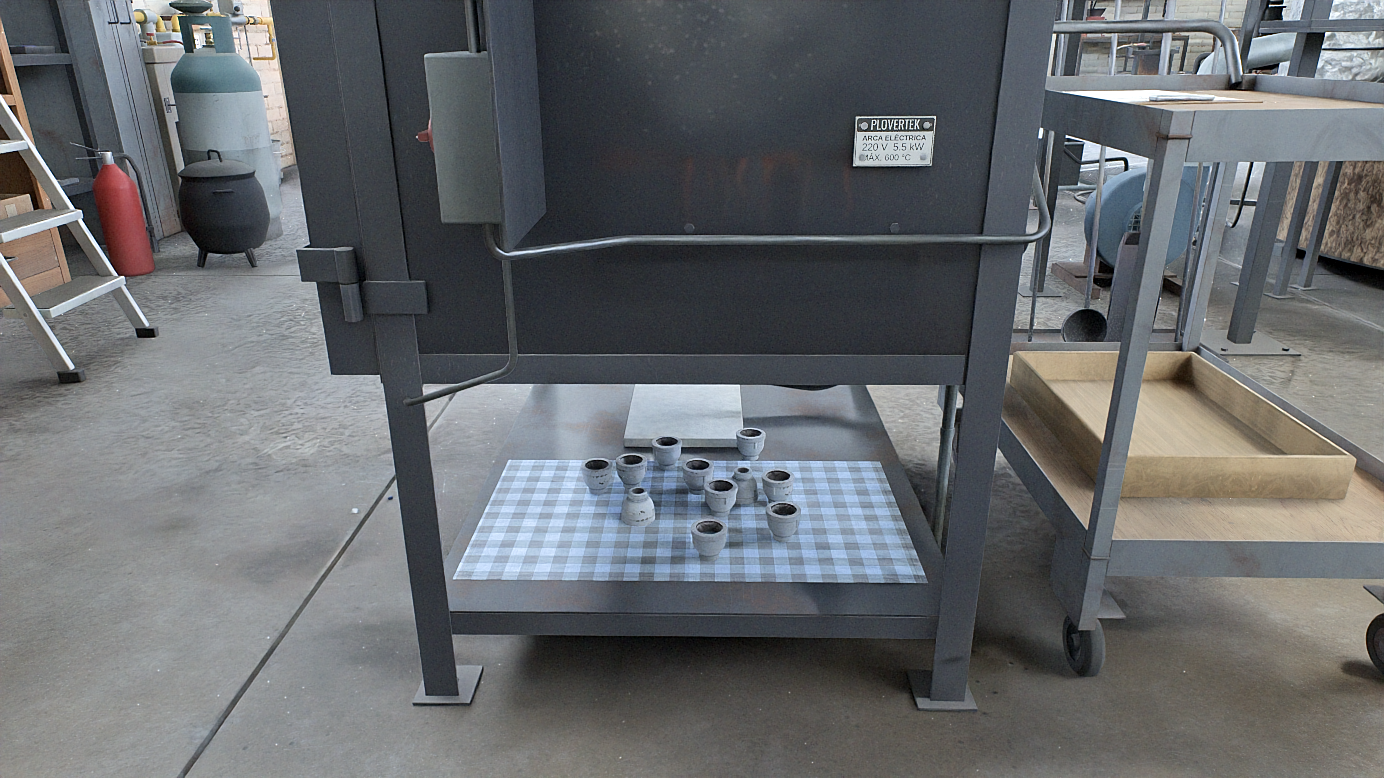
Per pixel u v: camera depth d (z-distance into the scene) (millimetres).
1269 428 1588
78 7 3926
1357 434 2222
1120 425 1187
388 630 1514
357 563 1706
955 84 1028
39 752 1267
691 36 1016
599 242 1048
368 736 1287
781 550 1452
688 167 1069
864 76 1027
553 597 1337
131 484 2015
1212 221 1917
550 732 1290
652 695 1361
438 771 1224
